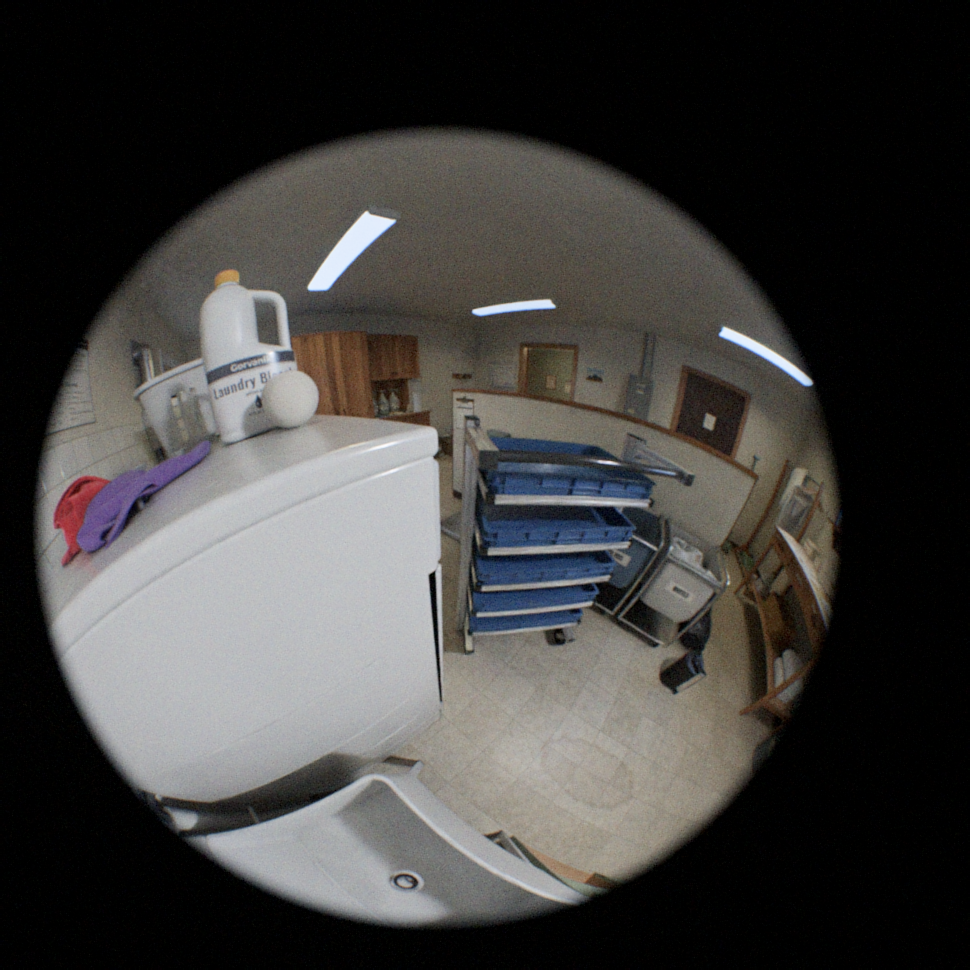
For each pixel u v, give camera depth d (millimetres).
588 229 358
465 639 1123
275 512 103
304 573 130
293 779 247
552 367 4398
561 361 4149
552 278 1090
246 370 196
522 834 355
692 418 1601
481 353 3607
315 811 157
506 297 1722
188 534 70
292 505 109
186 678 78
